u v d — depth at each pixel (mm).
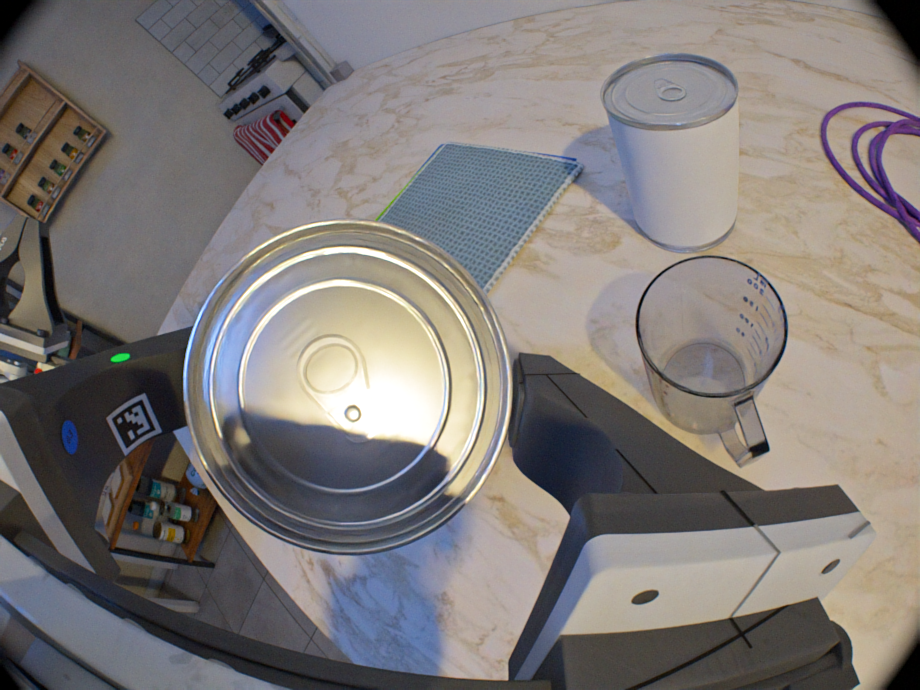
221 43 1217
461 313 97
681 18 360
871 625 103
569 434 78
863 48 210
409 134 511
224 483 88
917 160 161
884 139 178
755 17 302
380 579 260
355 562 276
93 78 899
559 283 293
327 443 92
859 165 190
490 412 96
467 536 246
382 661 230
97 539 55
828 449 158
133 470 1160
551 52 447
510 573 222
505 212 340
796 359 186
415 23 641
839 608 120
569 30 457
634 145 193
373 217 456
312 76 1107
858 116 202
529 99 416
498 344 97
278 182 695
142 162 1182
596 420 73
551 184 328
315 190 580
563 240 307
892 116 181
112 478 1179
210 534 1557
